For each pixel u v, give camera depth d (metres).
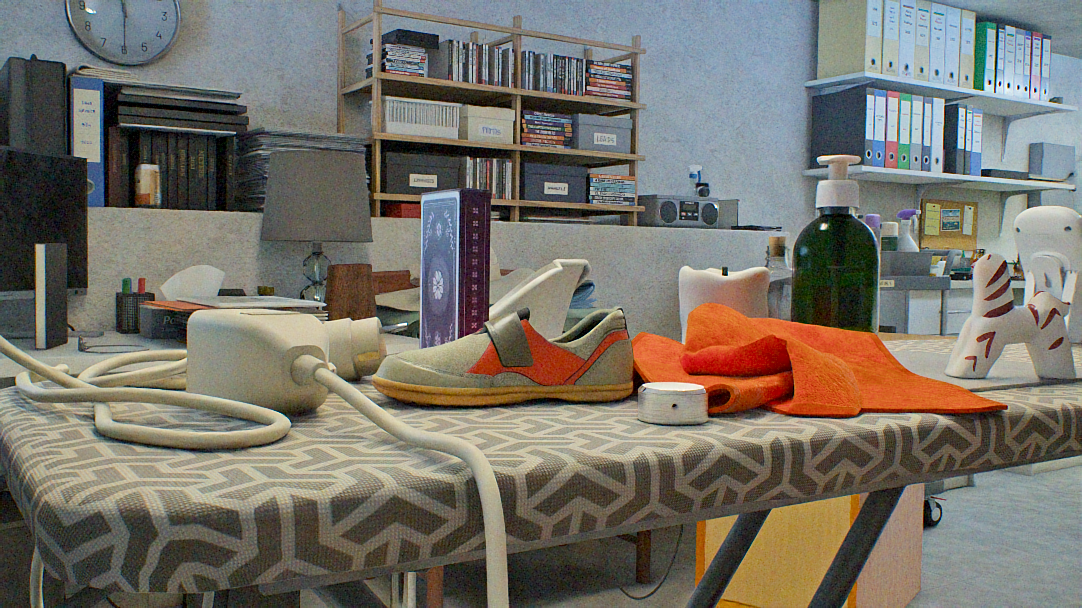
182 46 2.923
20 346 2.078
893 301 3.907
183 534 0.322
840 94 4.166
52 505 0.337
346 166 2.543
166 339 2.292
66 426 0.460
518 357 0.544
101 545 0.326
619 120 3.372
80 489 0.341
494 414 0.514
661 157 3.904
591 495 0.405
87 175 2.488
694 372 0.618
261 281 2.717
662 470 0.425
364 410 0.443
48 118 2.420
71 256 2.369
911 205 4.731
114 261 2.514
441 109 3.141
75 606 0.359
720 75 4.049
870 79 4.109
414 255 2.959
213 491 0.339
